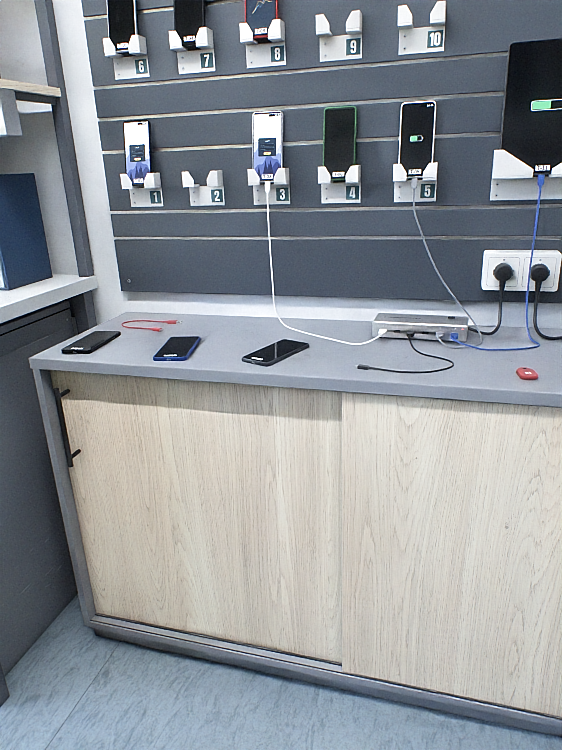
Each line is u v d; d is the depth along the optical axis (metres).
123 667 1.439
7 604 1.412
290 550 1.254
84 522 1.401
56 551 1.582
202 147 1.363
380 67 1.194
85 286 1.534
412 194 1.261
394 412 1.048
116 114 1.387
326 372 1.078
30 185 1.466
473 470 1.044
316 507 1.195
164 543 1.351
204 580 1.357
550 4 1.078
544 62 1.102
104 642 1.517
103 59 1.349
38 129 1.479
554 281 1.206
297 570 1.268
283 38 1.213
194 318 1.491
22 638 1.474
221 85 1.295
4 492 1.377
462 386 0.988
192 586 1.374
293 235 1.369
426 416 1.033
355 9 1.170
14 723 1.304
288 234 1.371
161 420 1.229
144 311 1.579
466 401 1.003
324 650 1.327
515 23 1.103
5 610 1.407
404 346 1.207
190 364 1.150
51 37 1.354
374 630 1.238
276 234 1.379
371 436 1.078
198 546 1.325
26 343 1.418
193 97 1.322
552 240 1.216
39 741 1.261
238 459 1.208
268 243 1.393
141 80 1.342
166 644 1.473
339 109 1.235
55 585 1.587
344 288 1.379
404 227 1.291
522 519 1.051
